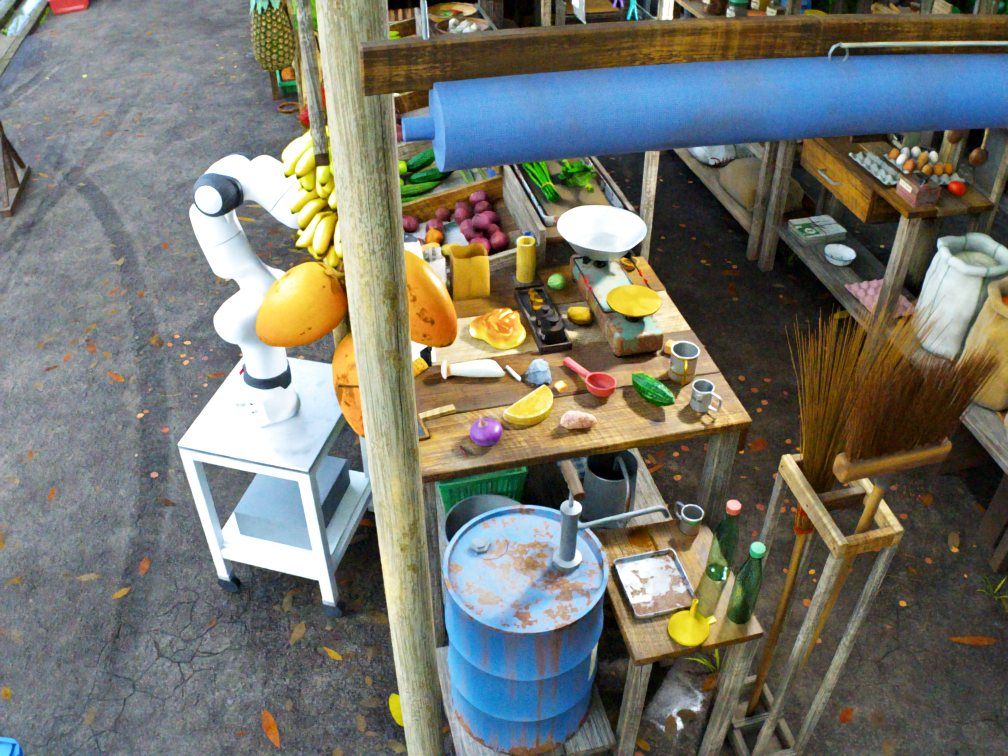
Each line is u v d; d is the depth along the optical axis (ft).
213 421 8.151
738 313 12.928
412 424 4.341
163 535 9.847
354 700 8.278
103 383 11.912
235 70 20.913
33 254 14.592
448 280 8.842
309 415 8.197
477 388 7.474
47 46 23.237
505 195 9.937
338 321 4.767
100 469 10.650
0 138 15.545
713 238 14.543
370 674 8.496
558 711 6.604
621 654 8.627
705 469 7.630
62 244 14.809
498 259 8.814
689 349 7.498
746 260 14.027
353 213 3.566
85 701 8.218
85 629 8.863
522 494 9.099
